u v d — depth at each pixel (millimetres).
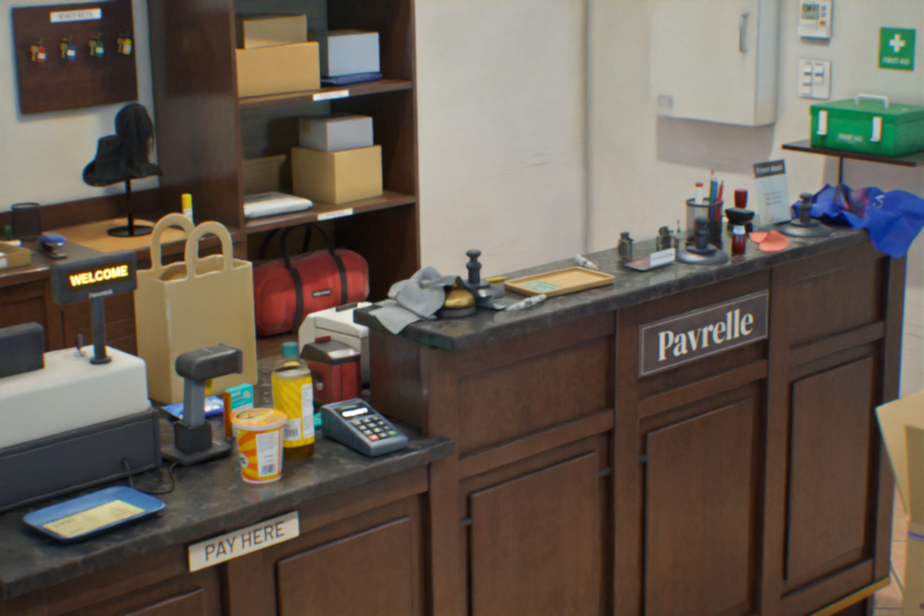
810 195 3760
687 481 3633
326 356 3205
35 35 4785
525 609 3353
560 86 6280
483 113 6041
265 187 5438
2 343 2791
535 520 3324
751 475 3810
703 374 3623
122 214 5088
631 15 6143
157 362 3294
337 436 3059
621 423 3432
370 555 3040
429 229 5968
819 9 5516
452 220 6035
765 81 5669
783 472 3853
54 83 4853
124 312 4657
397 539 3079
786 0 5626
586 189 6478
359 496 2990
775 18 5643
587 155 6440
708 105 5795
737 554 3808
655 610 3640
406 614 3130
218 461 2980
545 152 6291
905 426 1896
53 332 4512
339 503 2961
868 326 3992
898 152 5177
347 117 5268
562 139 6339
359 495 2990
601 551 3500
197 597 2793
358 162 5241
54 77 4849
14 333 2804
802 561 3991
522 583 3333
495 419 3214
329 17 5473
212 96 4866
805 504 3956
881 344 4057
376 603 3073
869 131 5210
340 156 5180
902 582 4509
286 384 2934
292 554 2932
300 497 2848
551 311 3160
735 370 3670
